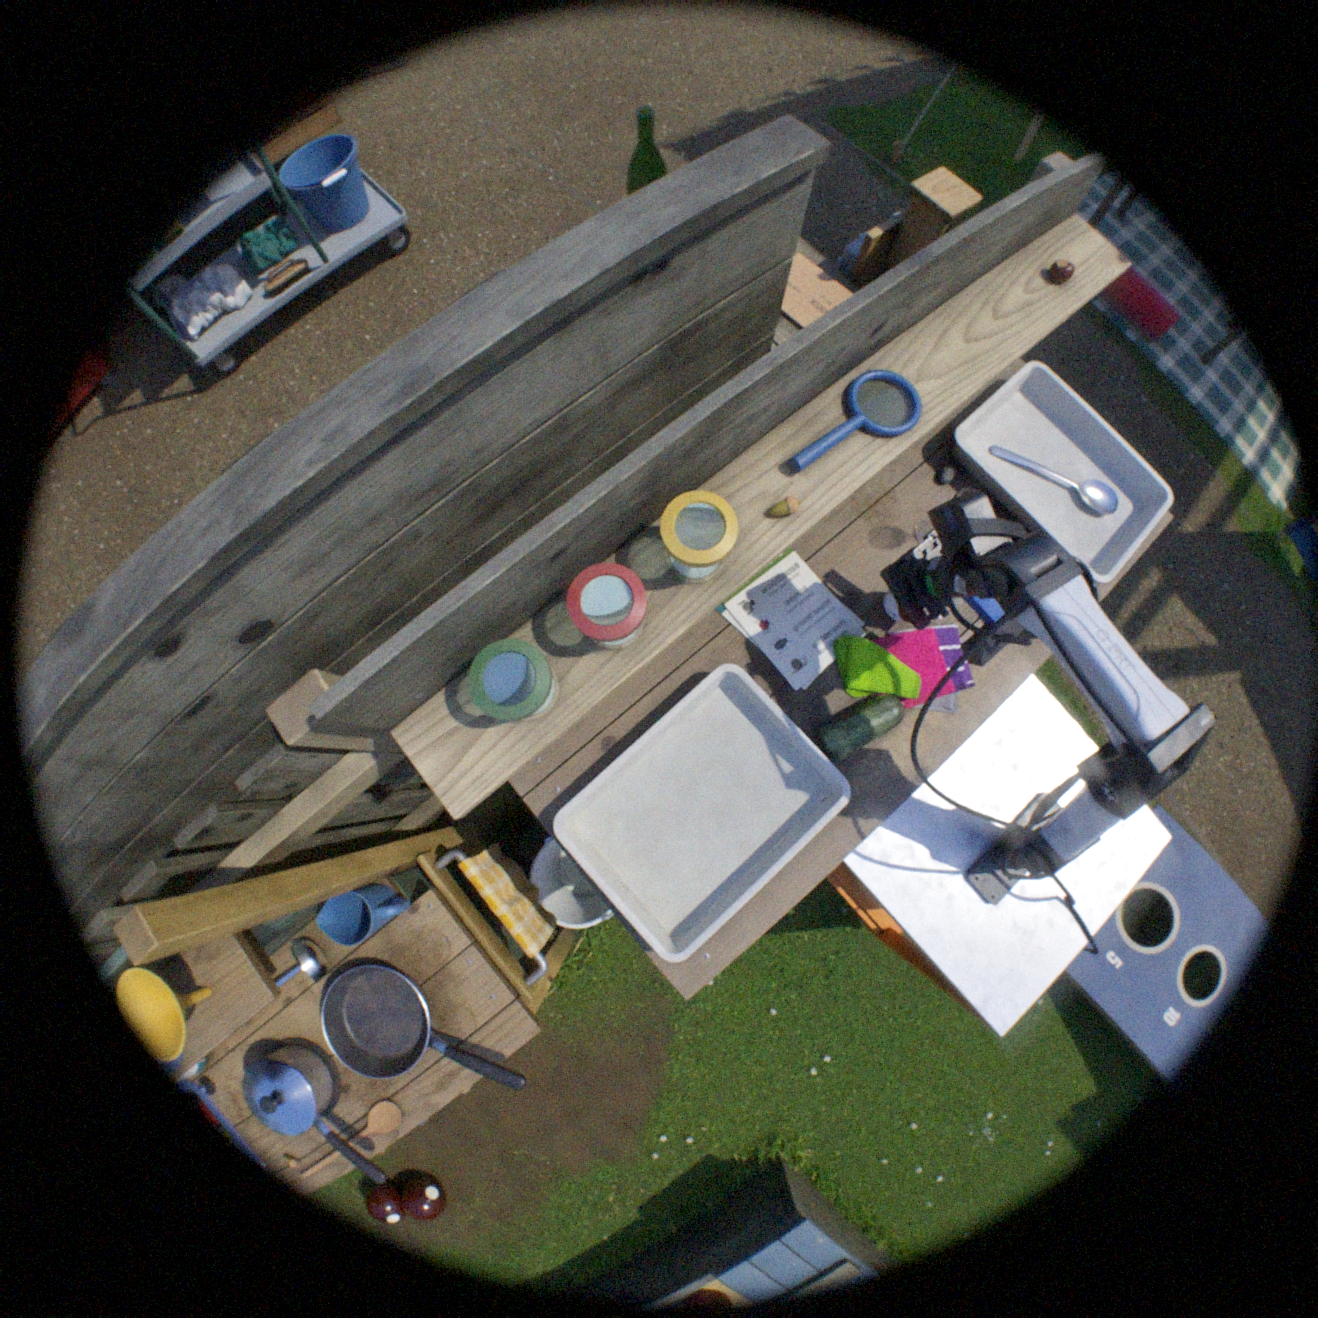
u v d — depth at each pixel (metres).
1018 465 0.962
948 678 0.617
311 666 0.657
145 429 1.816
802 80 2.182
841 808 0.797
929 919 0.857
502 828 1.568
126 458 1.793
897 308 0.605
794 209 0.577
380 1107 0.905
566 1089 1.433
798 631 0.896
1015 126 2.171
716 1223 1.288
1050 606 0.548
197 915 0.522
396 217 1.822
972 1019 1.472
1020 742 0.911
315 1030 0.936
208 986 0.584
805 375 0.588
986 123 2.161
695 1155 1.400
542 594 0.578
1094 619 0.537
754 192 0.500
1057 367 1.883
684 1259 1.214
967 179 2.058
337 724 0.590
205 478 1.774
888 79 2.208
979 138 2.132
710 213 0.488
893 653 0.881
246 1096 0.827
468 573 0.750
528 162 2.051
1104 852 0.876
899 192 2.037
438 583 0.717
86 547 1.726
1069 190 0.639
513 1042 0.941
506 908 1.056
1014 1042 1.457
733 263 0.591
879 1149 1.401
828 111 2.135
